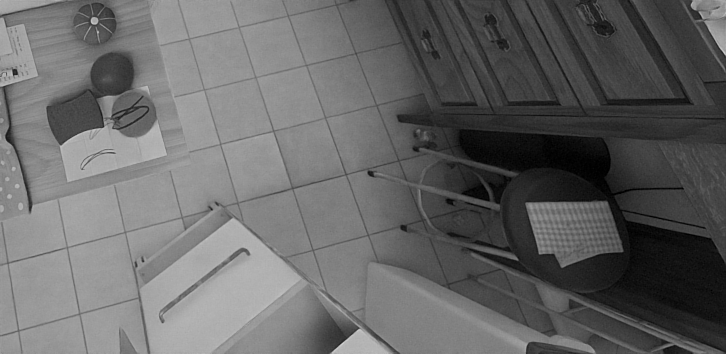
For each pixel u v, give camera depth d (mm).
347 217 1220
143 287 965
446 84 1075
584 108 776
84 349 1126
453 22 1012
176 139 500
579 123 789
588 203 809
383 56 1348
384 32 1370
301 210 1224
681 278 819
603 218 803
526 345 736
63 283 1167
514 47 880
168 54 1343
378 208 1227
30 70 518
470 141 1235
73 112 479
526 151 1062
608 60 723
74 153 494
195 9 1385
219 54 1345
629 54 693
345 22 1378
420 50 1135
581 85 773
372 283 1148
